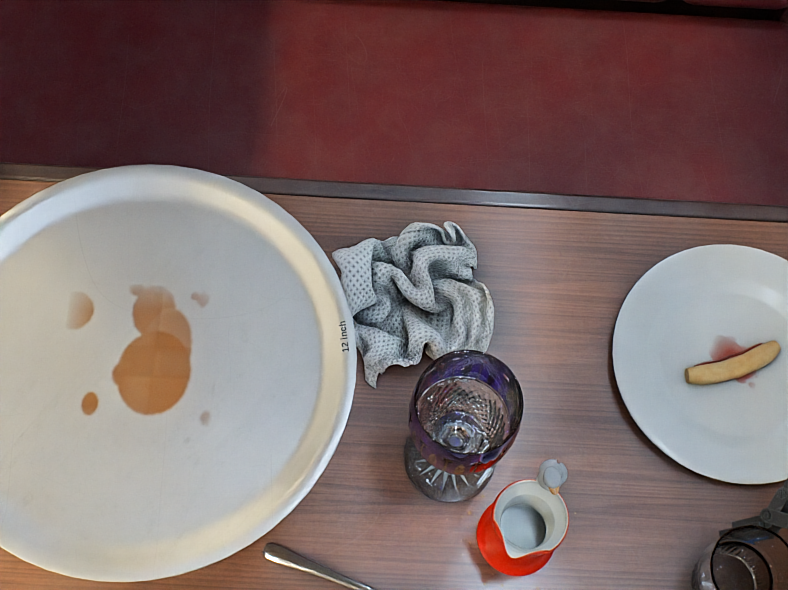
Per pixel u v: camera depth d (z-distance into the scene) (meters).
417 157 1.494
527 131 1.514
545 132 1.514
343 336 0.902
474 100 1.527
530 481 0.958
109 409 0.881
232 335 0.906
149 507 0.855
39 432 0.872
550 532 0.970
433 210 1.141
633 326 1.088
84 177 0.941
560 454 1.058
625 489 1.049
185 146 1.486
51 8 1.552
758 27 1.589
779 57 1.571
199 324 0.908
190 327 0.907
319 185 1.146
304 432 0.880
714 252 1.117
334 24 1.561
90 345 0.898
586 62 1.555
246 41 1.546
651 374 1.076
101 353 0.896
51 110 1.497
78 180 0.940
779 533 1.040
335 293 0.914
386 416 1.064
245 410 0.885
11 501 0.853
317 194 1.143
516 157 1.499
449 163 1.492
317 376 0.897
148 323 0.903
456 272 1.096
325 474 1.042
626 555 1.027
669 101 1.539
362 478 1.043
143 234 0.933
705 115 1.533
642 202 1.153
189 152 1.483
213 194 0.945
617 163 1.502
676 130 1.523
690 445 1.050
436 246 1.089
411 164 1.490
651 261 1.131
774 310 1.108
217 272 0.924
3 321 0.902
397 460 1.050
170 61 1.530
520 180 1.488
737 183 1.499
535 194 1.152
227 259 0.929
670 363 1.085
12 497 0.854
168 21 1.552
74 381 0.887
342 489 1.038
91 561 0.834
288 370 0.897
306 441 0.878
